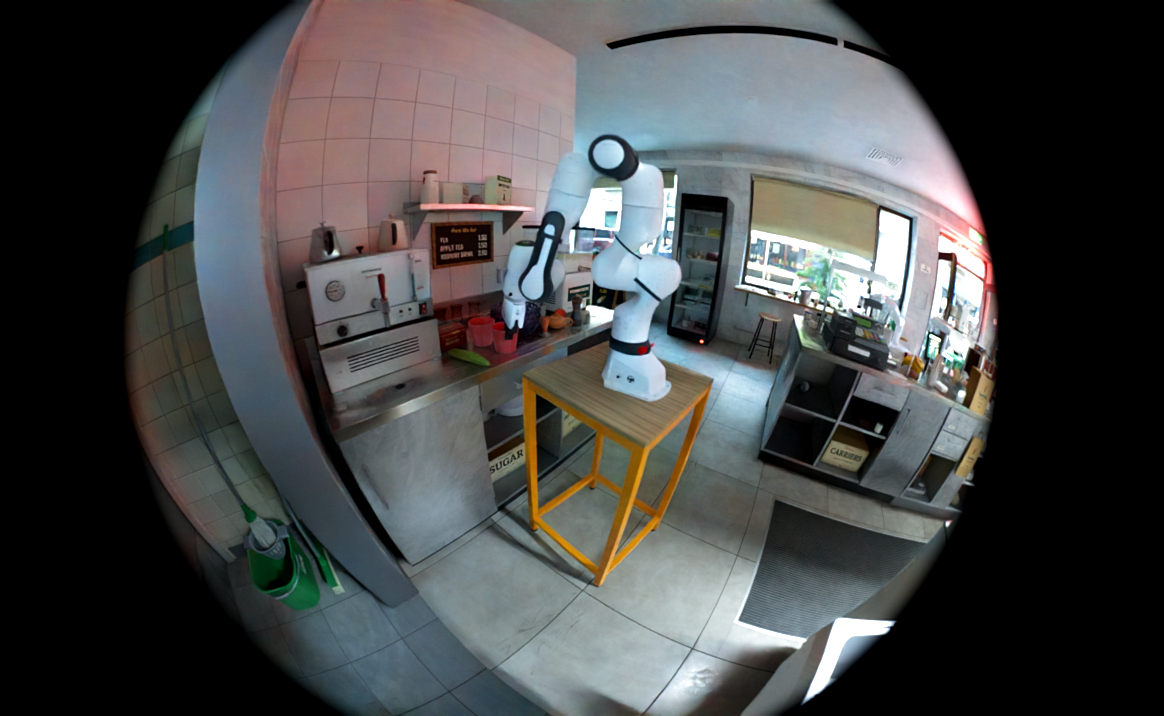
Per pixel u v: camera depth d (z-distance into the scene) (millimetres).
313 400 968
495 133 1289
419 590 858
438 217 1234
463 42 904
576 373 933
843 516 1012
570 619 818
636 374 812
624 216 690
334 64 550
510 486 1381
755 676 382
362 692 281
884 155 1173
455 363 991
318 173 746
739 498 1371
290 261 776
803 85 1001
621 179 609
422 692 397
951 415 534
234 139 196
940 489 508
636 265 743
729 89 1500
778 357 3336
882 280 1100
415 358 956
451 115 1072
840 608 486
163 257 268
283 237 724
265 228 416
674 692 437
